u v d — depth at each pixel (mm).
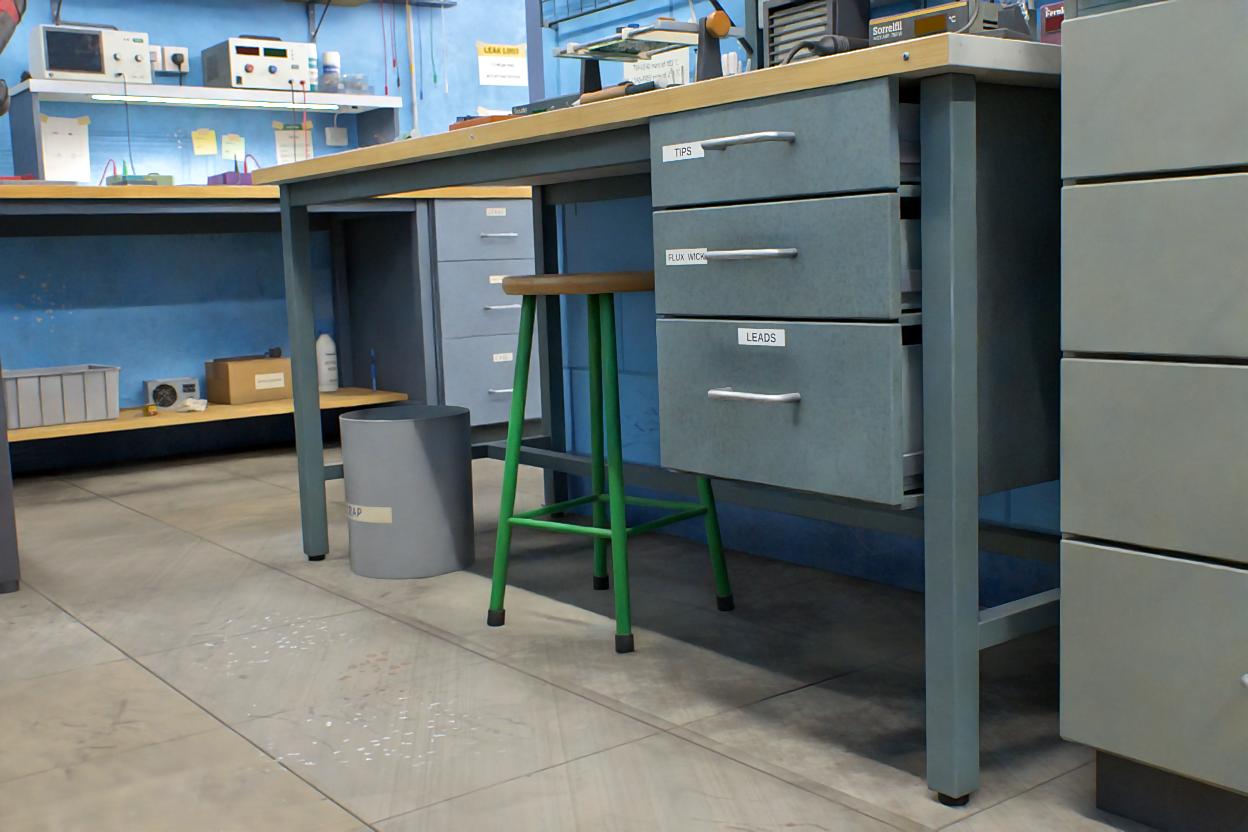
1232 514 1157
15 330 3973
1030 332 1447
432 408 2663
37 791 1505
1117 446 1240
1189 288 1167
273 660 1979
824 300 1384
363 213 4319
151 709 1776
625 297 2807
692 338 1562
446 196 4046
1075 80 1236
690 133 1527
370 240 4386
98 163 4084
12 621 2261
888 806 1380
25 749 1642
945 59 1227
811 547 2425
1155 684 1233
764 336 1462
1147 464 1217
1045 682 1752
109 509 3319
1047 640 1936
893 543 2264
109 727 1711
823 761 1508
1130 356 1240
